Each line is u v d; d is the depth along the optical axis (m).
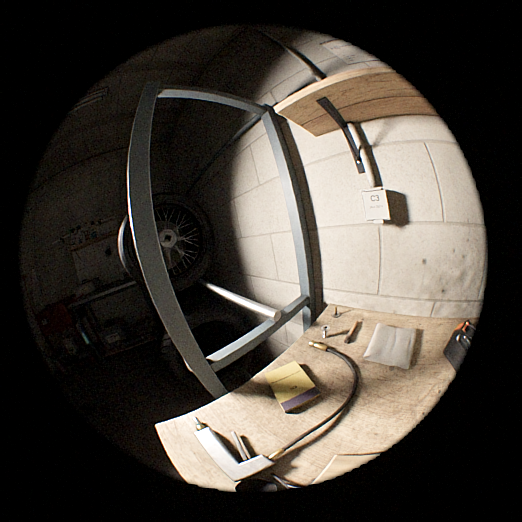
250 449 0.079
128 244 0.582
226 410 0.165
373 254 0.305
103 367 0.734
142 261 0.183
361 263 0.339
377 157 0.212
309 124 0.248
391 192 0.221
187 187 1.189
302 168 0.391
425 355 0.093
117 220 1.293
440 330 0.102
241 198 0.658
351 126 0.209
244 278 0.835
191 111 0.811
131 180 0.159
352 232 0.340
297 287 0.553
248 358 0.841
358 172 0.267
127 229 0.577
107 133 0.666
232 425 0.131
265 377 0.239
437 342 0.087
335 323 0.344
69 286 0.792
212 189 0.842
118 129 0.741
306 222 0.441
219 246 0.966
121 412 0.313
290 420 0.128
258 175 0.536
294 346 0.311
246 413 0.157
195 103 0.729
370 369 0.165
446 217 0.105
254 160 0.524
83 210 0.923
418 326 0.172
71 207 0.764
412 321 0.200
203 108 0.668
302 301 0.447
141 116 0.134
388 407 0.064
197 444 0.080
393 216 0.236
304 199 0.426
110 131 0.674
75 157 0.521
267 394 0.195
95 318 1.002
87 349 0.617
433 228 0.148
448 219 0.101
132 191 0.163
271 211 0.547
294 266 0.538
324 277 0.449
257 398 0.189
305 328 0.514
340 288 0.410
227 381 0.728
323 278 0.453
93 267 1.083
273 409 0.159
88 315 0.966
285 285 0.601
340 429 0.077
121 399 0.451
